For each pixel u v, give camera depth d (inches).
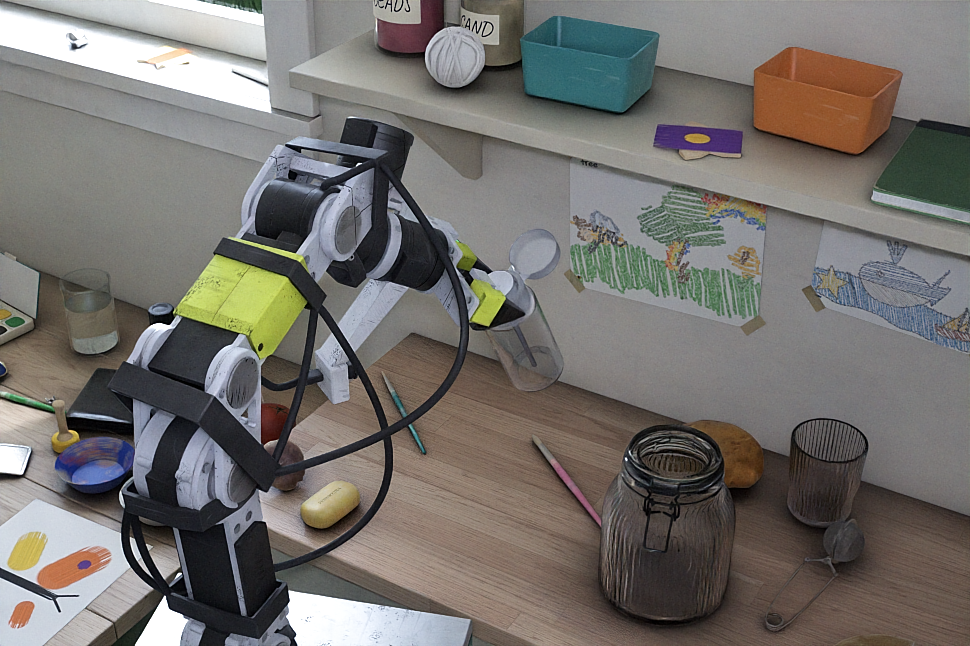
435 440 63.50
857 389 59.20
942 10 49.92
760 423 62.75
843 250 56.46
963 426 57.26
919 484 59.70
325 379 45.14
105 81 73.88
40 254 86.20
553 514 58.93
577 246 63.60
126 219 80.10
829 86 52.15
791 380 60.79
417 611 51.62
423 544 57.19
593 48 55.19
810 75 52.44
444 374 68.26
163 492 36.94
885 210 45.66
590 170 61.30
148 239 79.86
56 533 64.74
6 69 78.93
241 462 37.09
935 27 50.34
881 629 52.93
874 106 48.44
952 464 58.37
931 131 50.15
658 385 64.88
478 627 53.68
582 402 66.22
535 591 54.77
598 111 52.81
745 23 54.27
